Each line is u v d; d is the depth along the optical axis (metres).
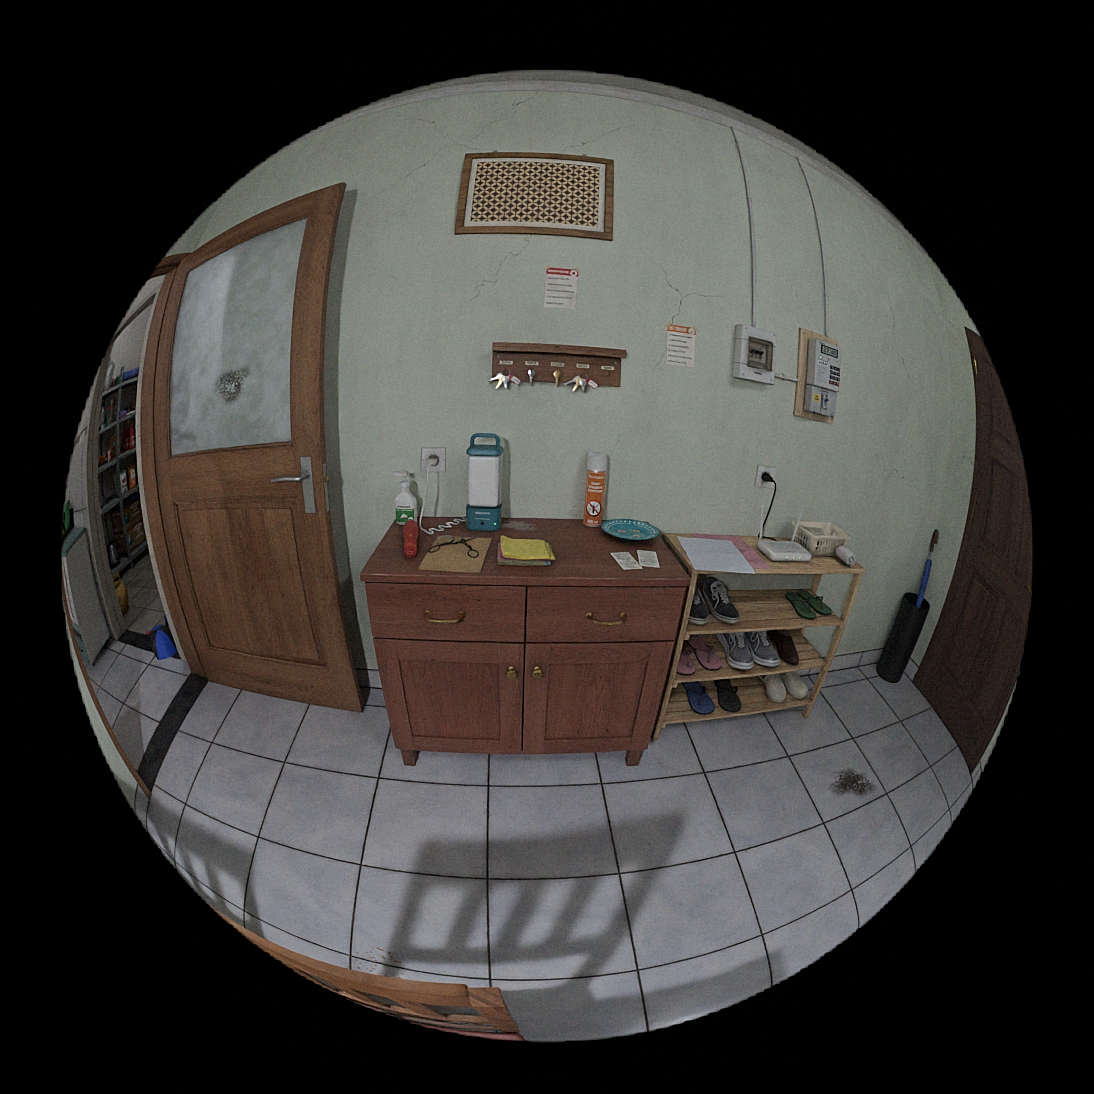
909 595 1.935
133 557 2.666
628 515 1.675
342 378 1.399
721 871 1.121
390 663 1.307
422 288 1.301
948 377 1.452
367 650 1.836
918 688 1.844
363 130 0.913
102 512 2.089
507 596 1.241
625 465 1.600
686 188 1.168
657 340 1.425
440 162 1.081
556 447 1.559
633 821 1.356
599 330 1.404
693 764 1.597
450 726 1.430
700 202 1.195
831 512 1.725
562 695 1.402
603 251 1.286
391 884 1.046
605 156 1.107
